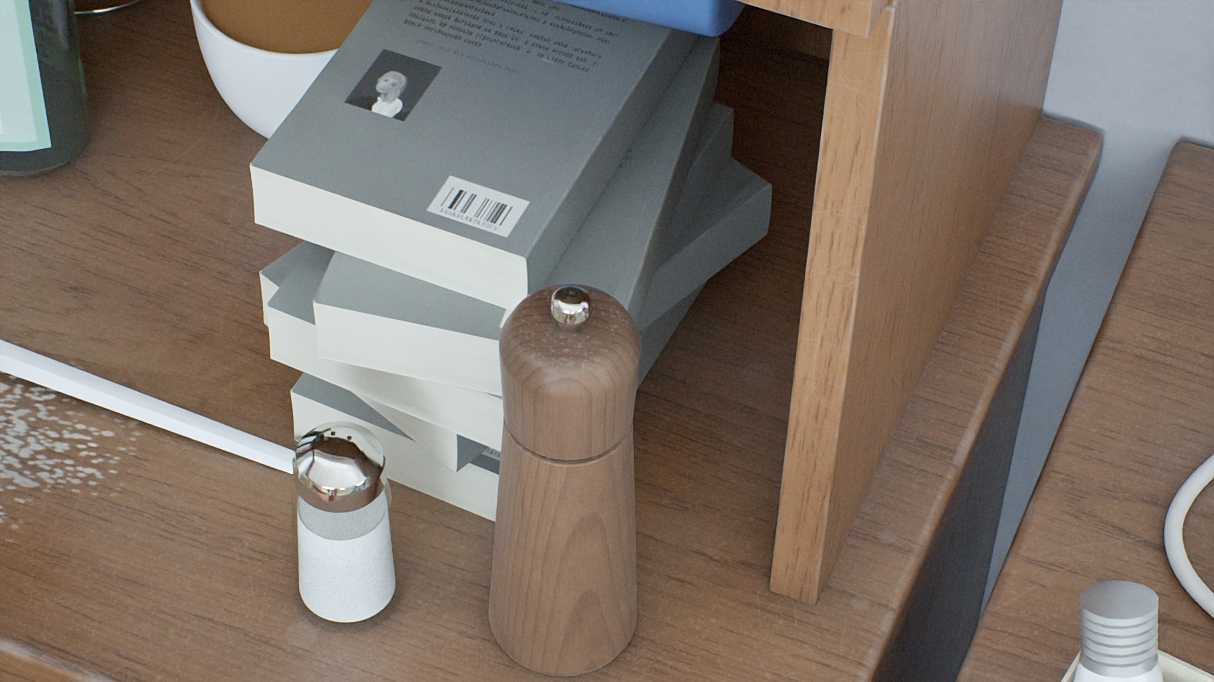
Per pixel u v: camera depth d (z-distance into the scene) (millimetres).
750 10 1287
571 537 999
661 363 1164
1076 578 1083
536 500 989
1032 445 1430
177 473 1118
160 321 1171
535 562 1012
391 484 1117
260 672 1056
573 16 1083
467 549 1097
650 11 1036
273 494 1112
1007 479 1449
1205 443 1130
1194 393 1148
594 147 1036
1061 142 1258
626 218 1053
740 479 1124
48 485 1112
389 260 1030
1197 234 1208
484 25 1078
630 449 991
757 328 1178
